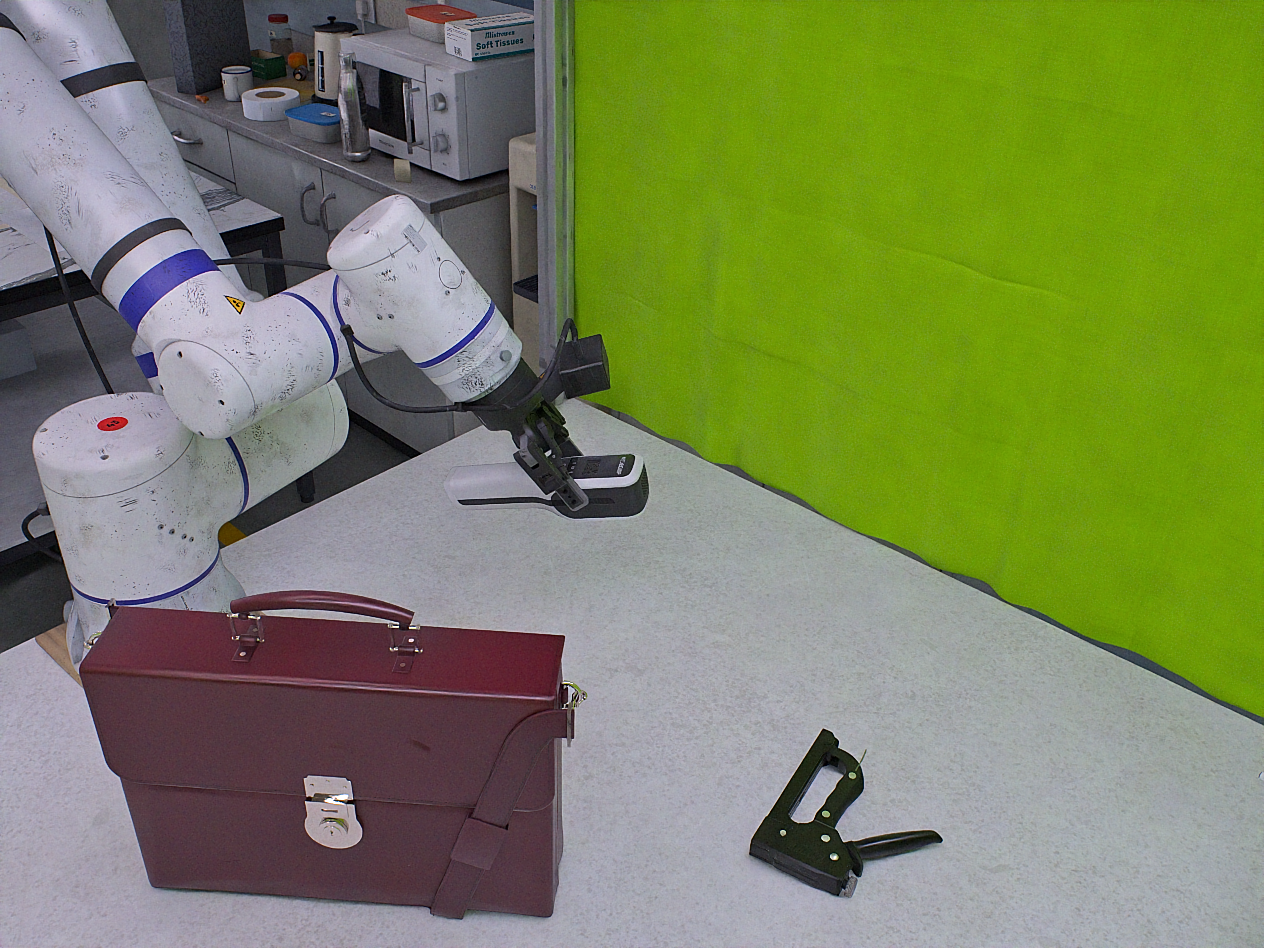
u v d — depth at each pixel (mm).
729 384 1671
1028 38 1198
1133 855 1147
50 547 2979
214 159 3448
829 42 1361
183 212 1280
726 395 1681
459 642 965
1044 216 1264
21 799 1166
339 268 1090
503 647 962
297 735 950
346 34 3282
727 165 1519
